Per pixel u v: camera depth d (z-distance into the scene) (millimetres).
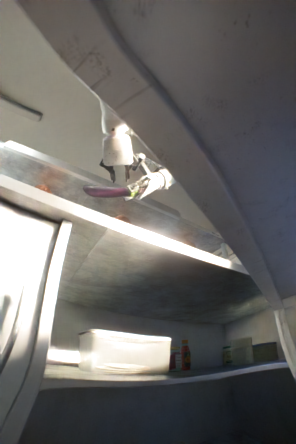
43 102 1979
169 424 898
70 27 96
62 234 468
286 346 572
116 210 1249
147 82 123
